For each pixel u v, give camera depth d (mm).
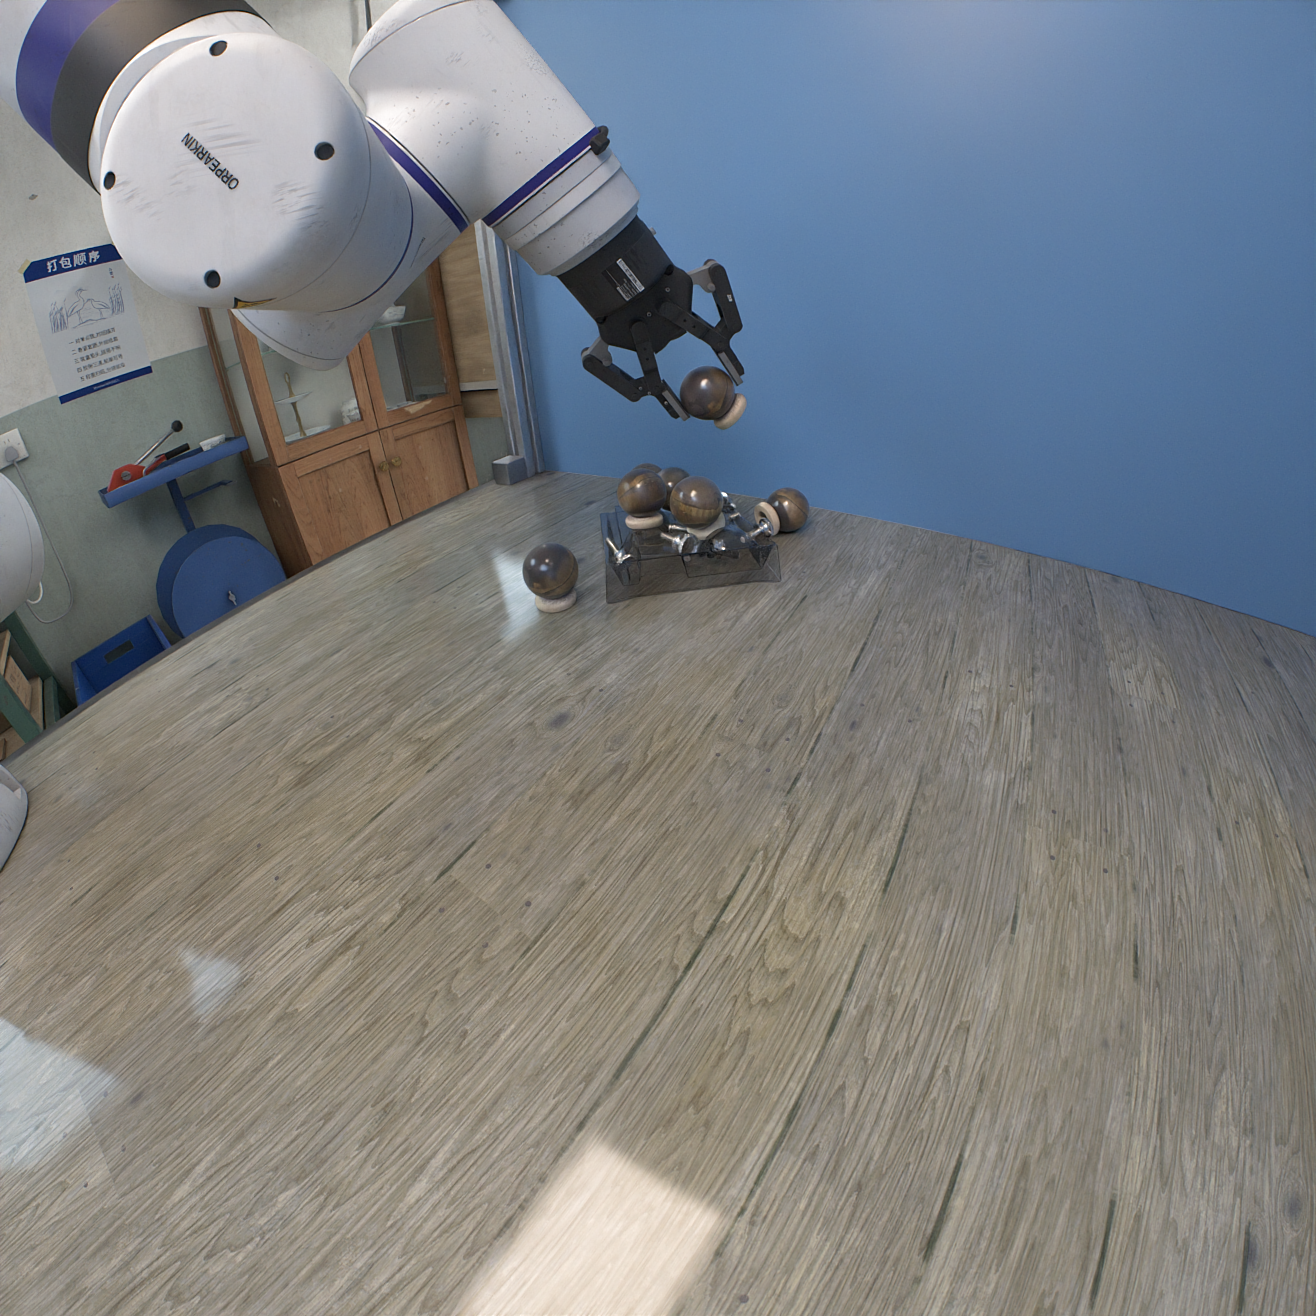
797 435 593
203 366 1229
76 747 317
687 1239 117
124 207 92
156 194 95
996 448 480
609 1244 116
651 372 404
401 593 505
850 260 454
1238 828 213
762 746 313
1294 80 143
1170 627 385
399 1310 89
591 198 267
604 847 259
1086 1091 135
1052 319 385
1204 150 225
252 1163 120
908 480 551
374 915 224
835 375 532
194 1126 125
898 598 445
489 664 396
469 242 1412
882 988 189
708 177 469
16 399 772
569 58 438
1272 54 141
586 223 277
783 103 387
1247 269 257
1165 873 204
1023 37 249
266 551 1390
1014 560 500
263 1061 156
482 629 438
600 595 474
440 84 190
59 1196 78
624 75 430
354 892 234
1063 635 386
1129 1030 149
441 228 255
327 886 235
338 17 996
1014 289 389
